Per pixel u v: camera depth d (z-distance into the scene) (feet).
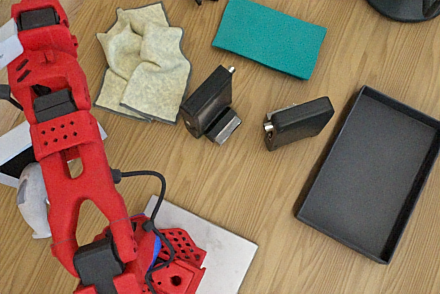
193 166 2.044
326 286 1.908
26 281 1.936
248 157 2.049
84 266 1.138
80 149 1.221
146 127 2.092
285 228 1.970
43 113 1.230
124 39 2.054
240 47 2.115
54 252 1.166
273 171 2.031
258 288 1.912
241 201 2.002
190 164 2.046
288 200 1.999
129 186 2.027
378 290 1.901
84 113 1.223
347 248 1.944
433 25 2.190
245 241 1.929
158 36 2.057
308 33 2.126
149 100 2.075
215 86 1.725
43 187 1.781
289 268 1.929
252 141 2.067
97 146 1.225
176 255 1.865
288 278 1.919
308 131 1.876
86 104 1.256
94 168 1.204
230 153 2.055
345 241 1.862
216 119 2.035
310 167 2.033
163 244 1.876
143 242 1.357
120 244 1.148
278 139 1.818
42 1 1.341
